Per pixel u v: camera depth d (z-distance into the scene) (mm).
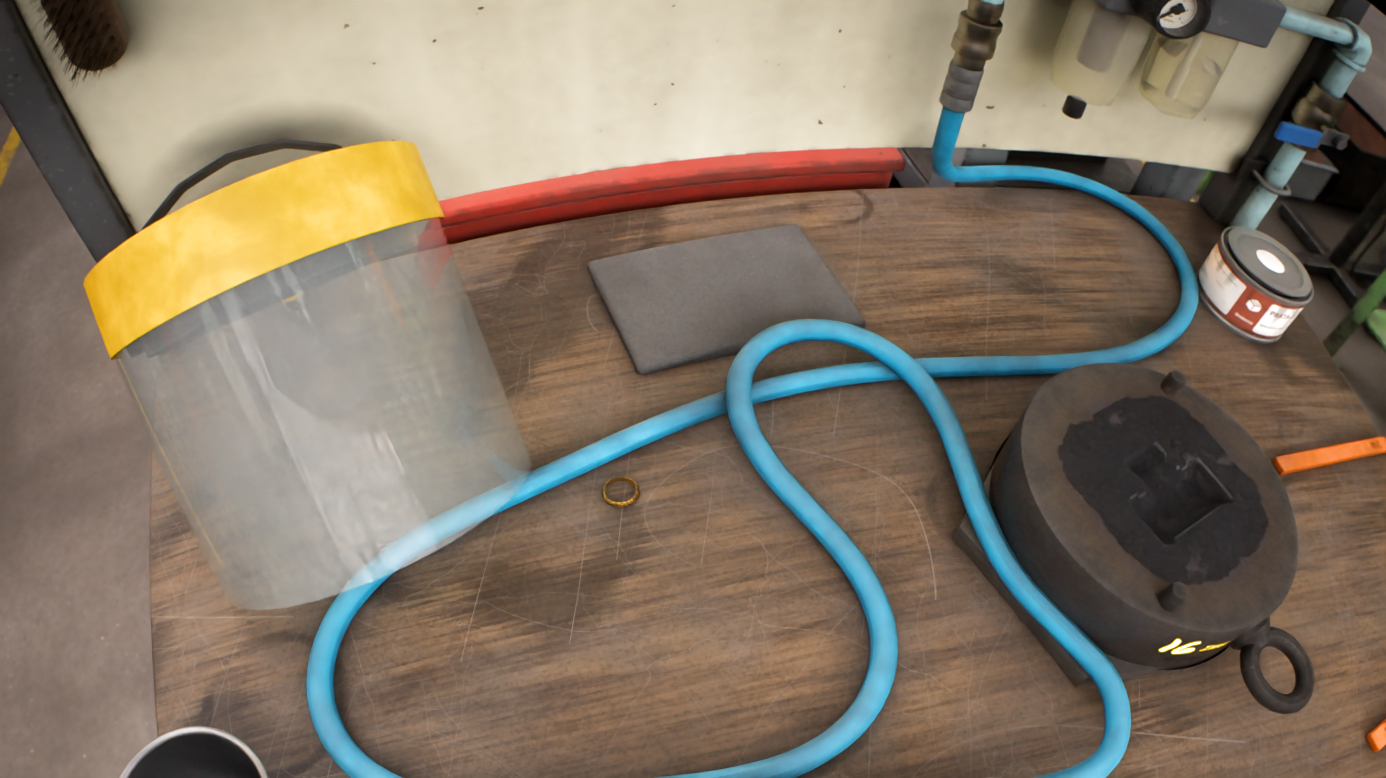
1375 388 1683
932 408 502
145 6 273
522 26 373
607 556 499
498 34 375
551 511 505
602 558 499
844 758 474
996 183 625
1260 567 434
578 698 479
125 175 381
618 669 483
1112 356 535
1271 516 443
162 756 375
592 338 538
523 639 486
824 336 513
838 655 488
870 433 524
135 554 1478
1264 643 444
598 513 506
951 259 567
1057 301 562
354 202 341
